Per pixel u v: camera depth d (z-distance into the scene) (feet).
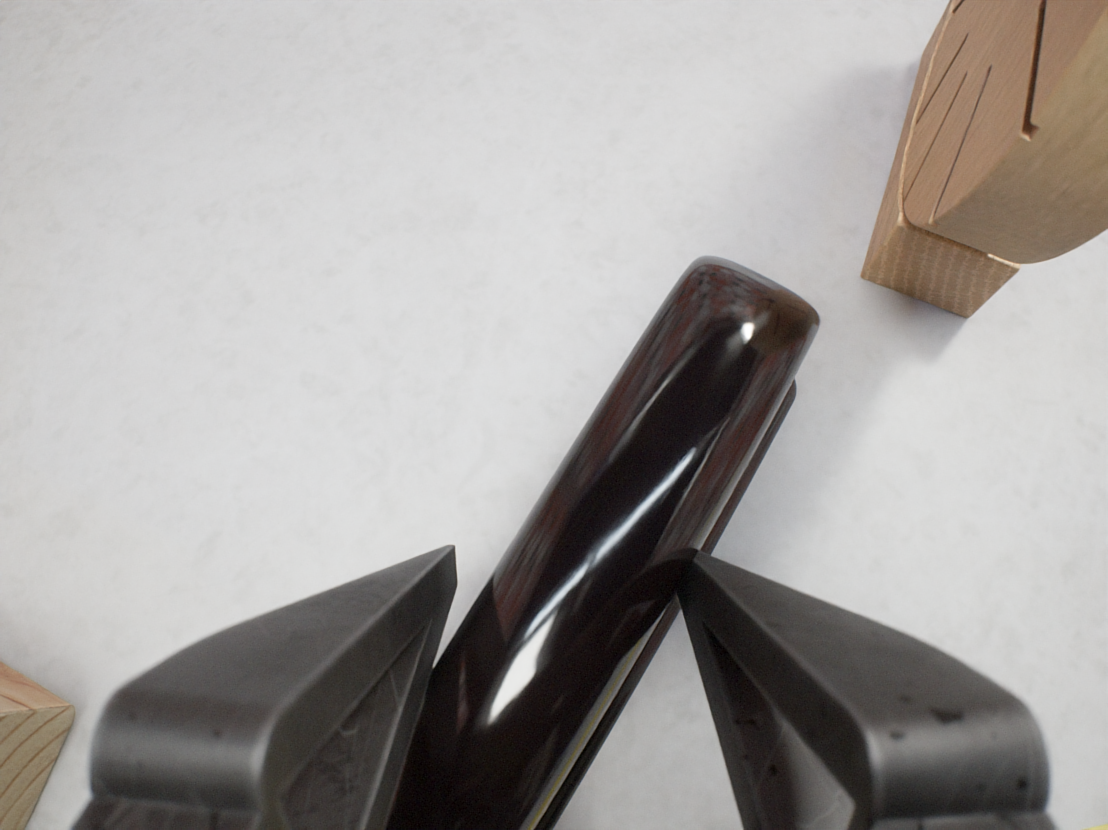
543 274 0.710
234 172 0.771
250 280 0.722
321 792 0.328
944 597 0.590
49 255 0.747
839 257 0.704
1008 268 0.590
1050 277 0.689
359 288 0.713
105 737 0.222
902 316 0.680
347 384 0.678
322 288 0.715
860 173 0.738
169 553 0.630
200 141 0.789
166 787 0.219
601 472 0.423
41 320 0.719
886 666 0.261
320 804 0.323
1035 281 0.688
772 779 0.330
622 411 0.438
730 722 0.359
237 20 0.856
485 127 0.776
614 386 0.453
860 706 0.231
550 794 0.395
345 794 0.327
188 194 0.764
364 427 0.663
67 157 0.794
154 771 0.219
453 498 0.637
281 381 0.682
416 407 0.668
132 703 0.229
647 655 0.560
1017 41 0.423
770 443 0.623
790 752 0.342
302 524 0.634
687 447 0.424
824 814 0.315
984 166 0.412
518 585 0.408
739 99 0.777
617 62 0.801
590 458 0.430
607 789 0.553
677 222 0.724
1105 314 0.673
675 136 0.762
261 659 0.269
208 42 0.845
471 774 0.379
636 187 0.741
